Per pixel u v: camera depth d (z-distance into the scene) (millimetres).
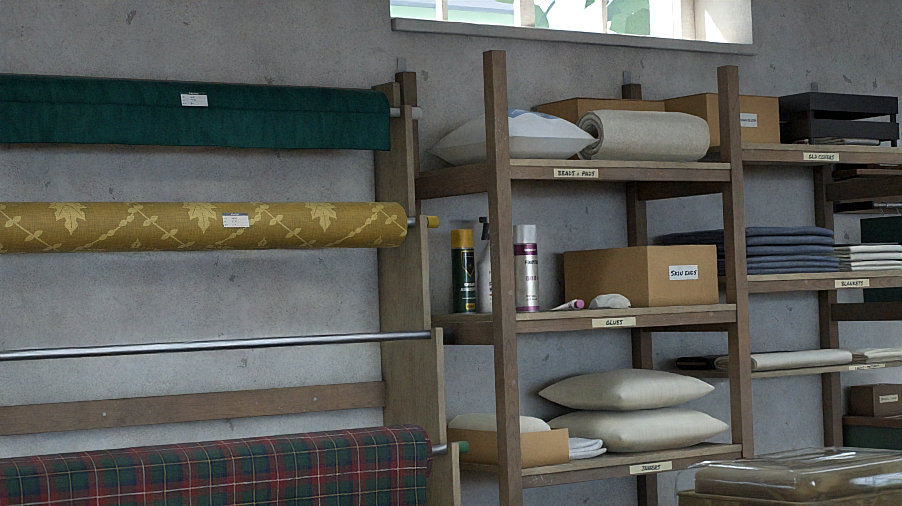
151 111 4068
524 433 4355
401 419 4557
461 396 4787
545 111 4915
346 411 4573
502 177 4318
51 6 4145
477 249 4839
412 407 4511
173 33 4328
